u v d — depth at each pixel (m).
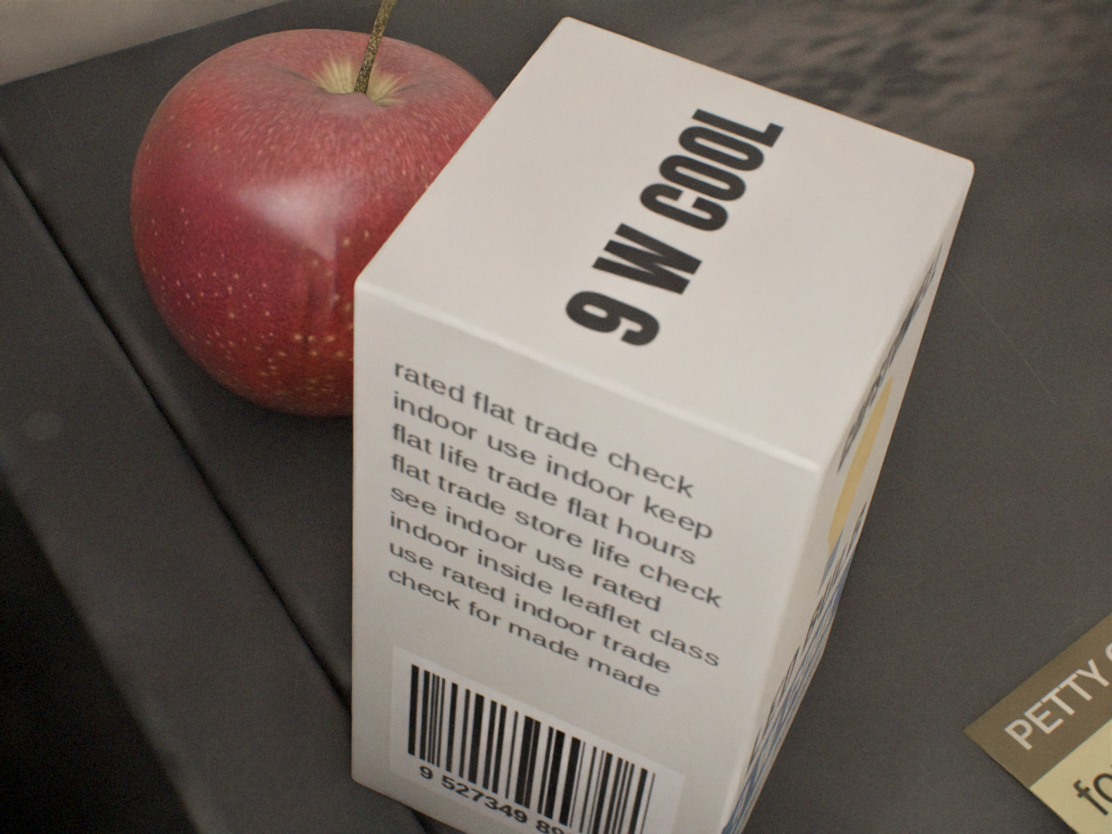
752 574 0.248
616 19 0.480
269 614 0.353
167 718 0.337
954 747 0.347
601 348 0.240
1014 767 0.343
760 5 0.489
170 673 0.343
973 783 0.342
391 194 0.335
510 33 0.472
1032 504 0.386
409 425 0.258
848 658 0.357
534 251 0.250
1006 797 0.341
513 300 0.244
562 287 0.246
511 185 0.258
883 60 0.478
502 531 0.265
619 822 0.302
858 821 0.335
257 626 0.351
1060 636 0.365
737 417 0.234
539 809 0.310
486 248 0.250
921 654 0.359
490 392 0.247
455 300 0.243
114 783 0.386
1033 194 0.449
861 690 0.353
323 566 0.361
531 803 0.310
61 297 0.401
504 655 0.285
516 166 0.261
